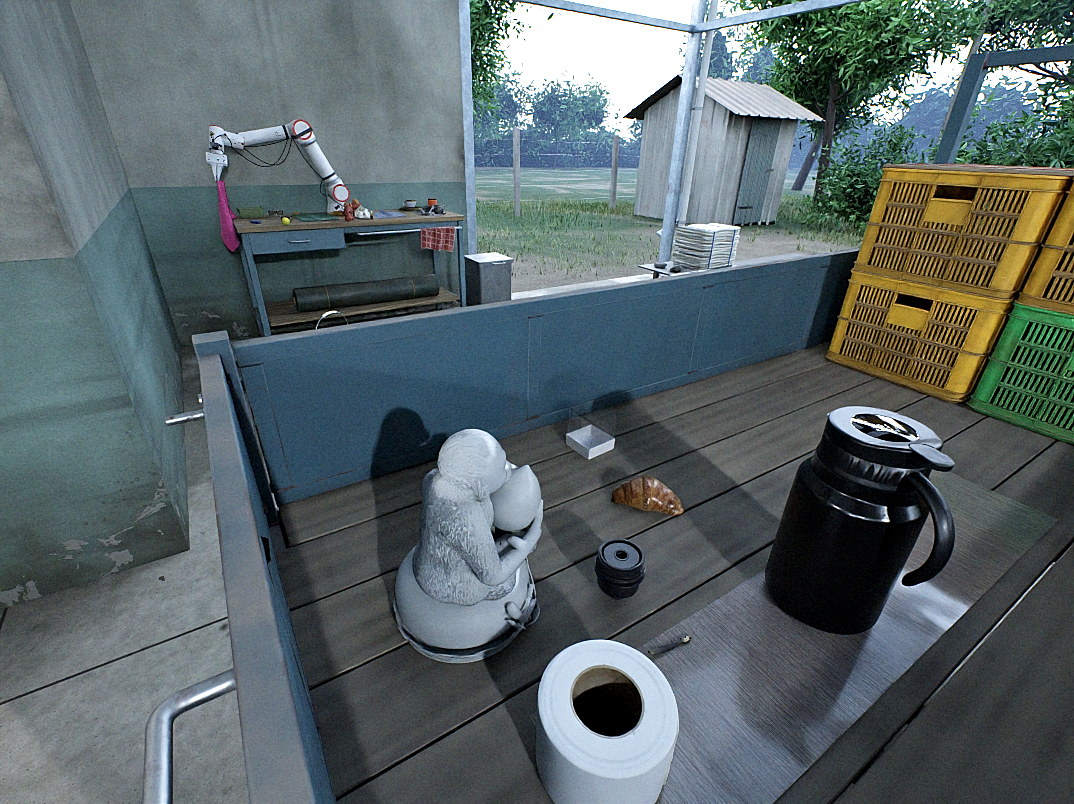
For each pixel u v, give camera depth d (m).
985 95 31.367
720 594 0.828
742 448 1.232
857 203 9.617
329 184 3.465
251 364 0.862
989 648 0.749
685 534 0.955
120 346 1.623
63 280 1.367
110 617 1.585
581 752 0.508
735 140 9.341
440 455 0.622
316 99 3.471
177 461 2.108
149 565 1.779
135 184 3.150
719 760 0.603
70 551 1.641
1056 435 1.291
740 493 1.072
